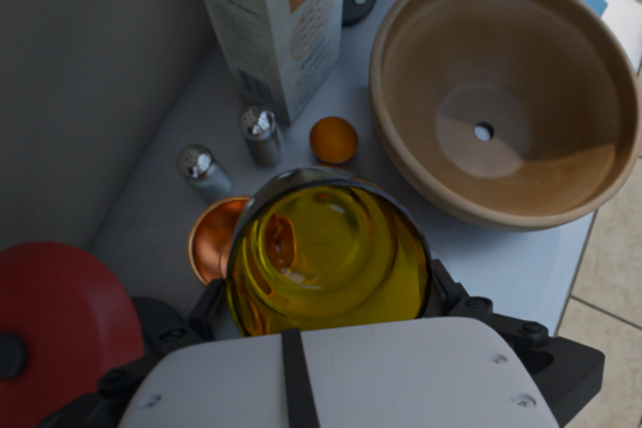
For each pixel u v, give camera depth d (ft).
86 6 0.920
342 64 1.744
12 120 0.846
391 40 1.456
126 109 1.280
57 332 0.752
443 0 1.560
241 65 1.341
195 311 0.489
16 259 0.774
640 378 5.160
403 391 0.325
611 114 1.686
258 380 0.332
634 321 5.269
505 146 1.841
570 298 5.096
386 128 1.306
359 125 1.719
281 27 1.124
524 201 1.645
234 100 1.599
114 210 1.409
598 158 1.666
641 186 5.656
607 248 5.345
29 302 0.744
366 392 0.321
